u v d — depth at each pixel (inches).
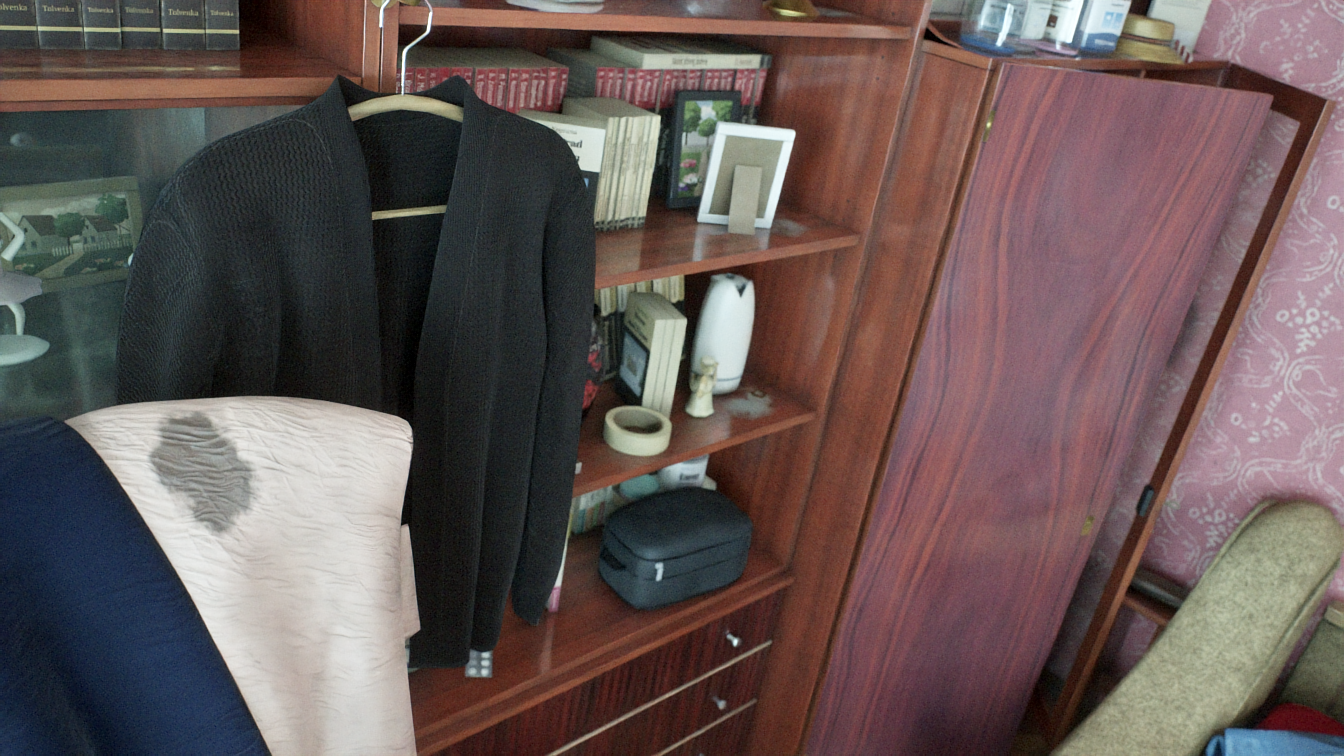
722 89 68.33
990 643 82.50
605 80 62.08
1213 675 75.71
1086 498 77.77
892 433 70.47
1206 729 73.83
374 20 39.82
